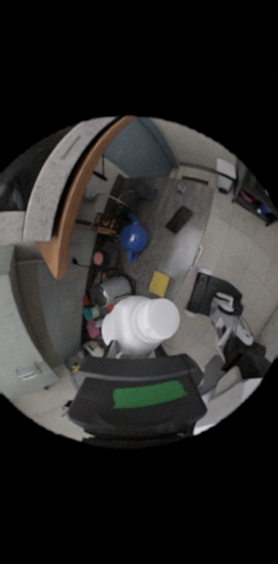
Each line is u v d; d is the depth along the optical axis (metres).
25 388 0.217
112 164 0.387
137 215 0.527
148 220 0.498
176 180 0.349
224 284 0.821
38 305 0.527
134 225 0.445
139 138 0.326
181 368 0.056
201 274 0.933
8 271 0.147
